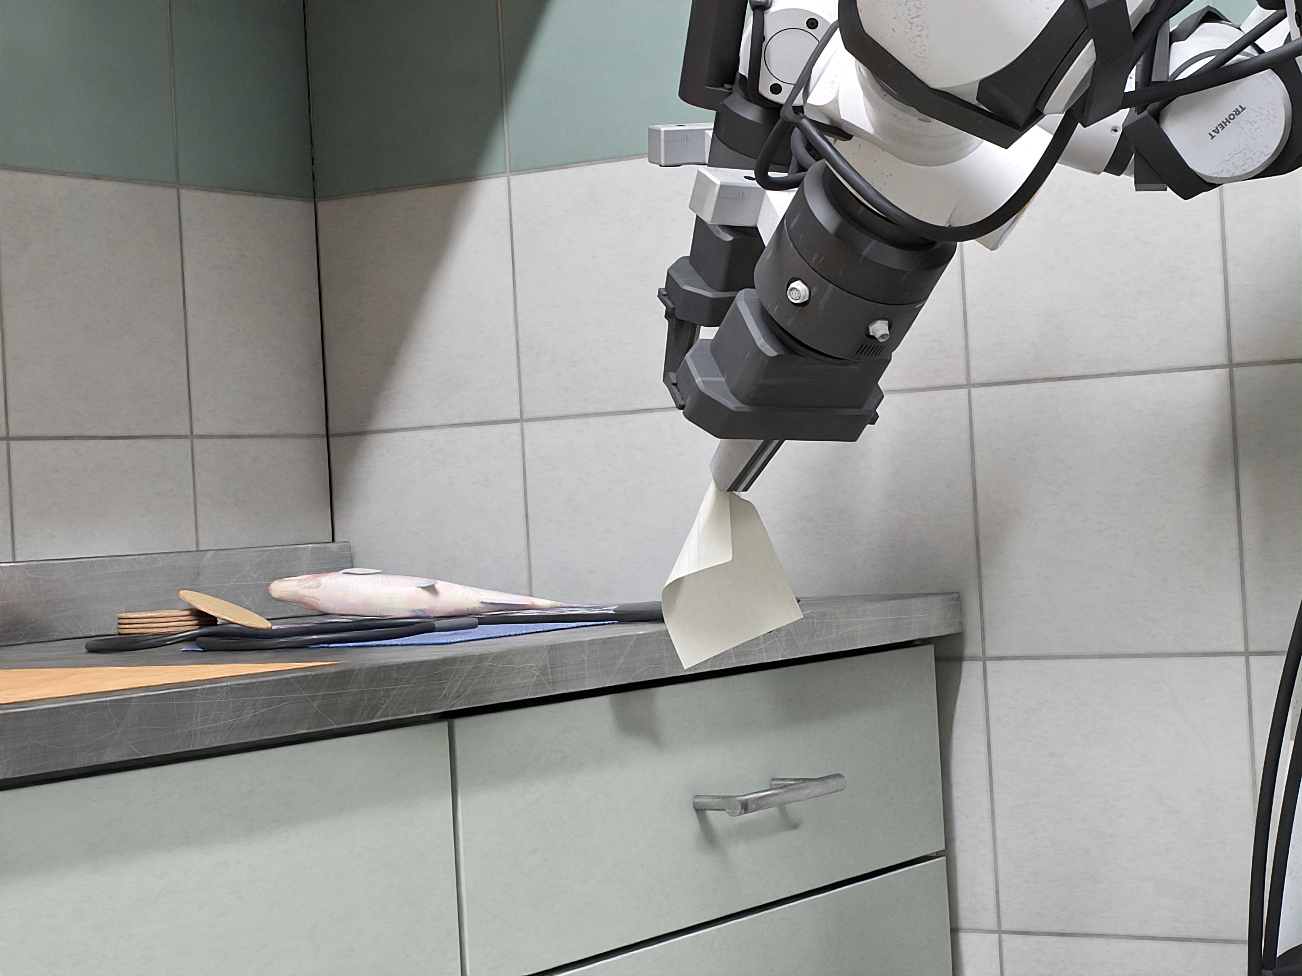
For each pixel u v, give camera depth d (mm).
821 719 1851
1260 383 1901
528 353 2226
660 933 1667
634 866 1646
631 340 2173
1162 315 1938
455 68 2258
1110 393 1960
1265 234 1897
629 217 2172
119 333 2129
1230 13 1907
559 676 1568
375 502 2312
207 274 2219
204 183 2221
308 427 2317
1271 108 1634
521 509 2233
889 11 1137
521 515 2233
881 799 1918
